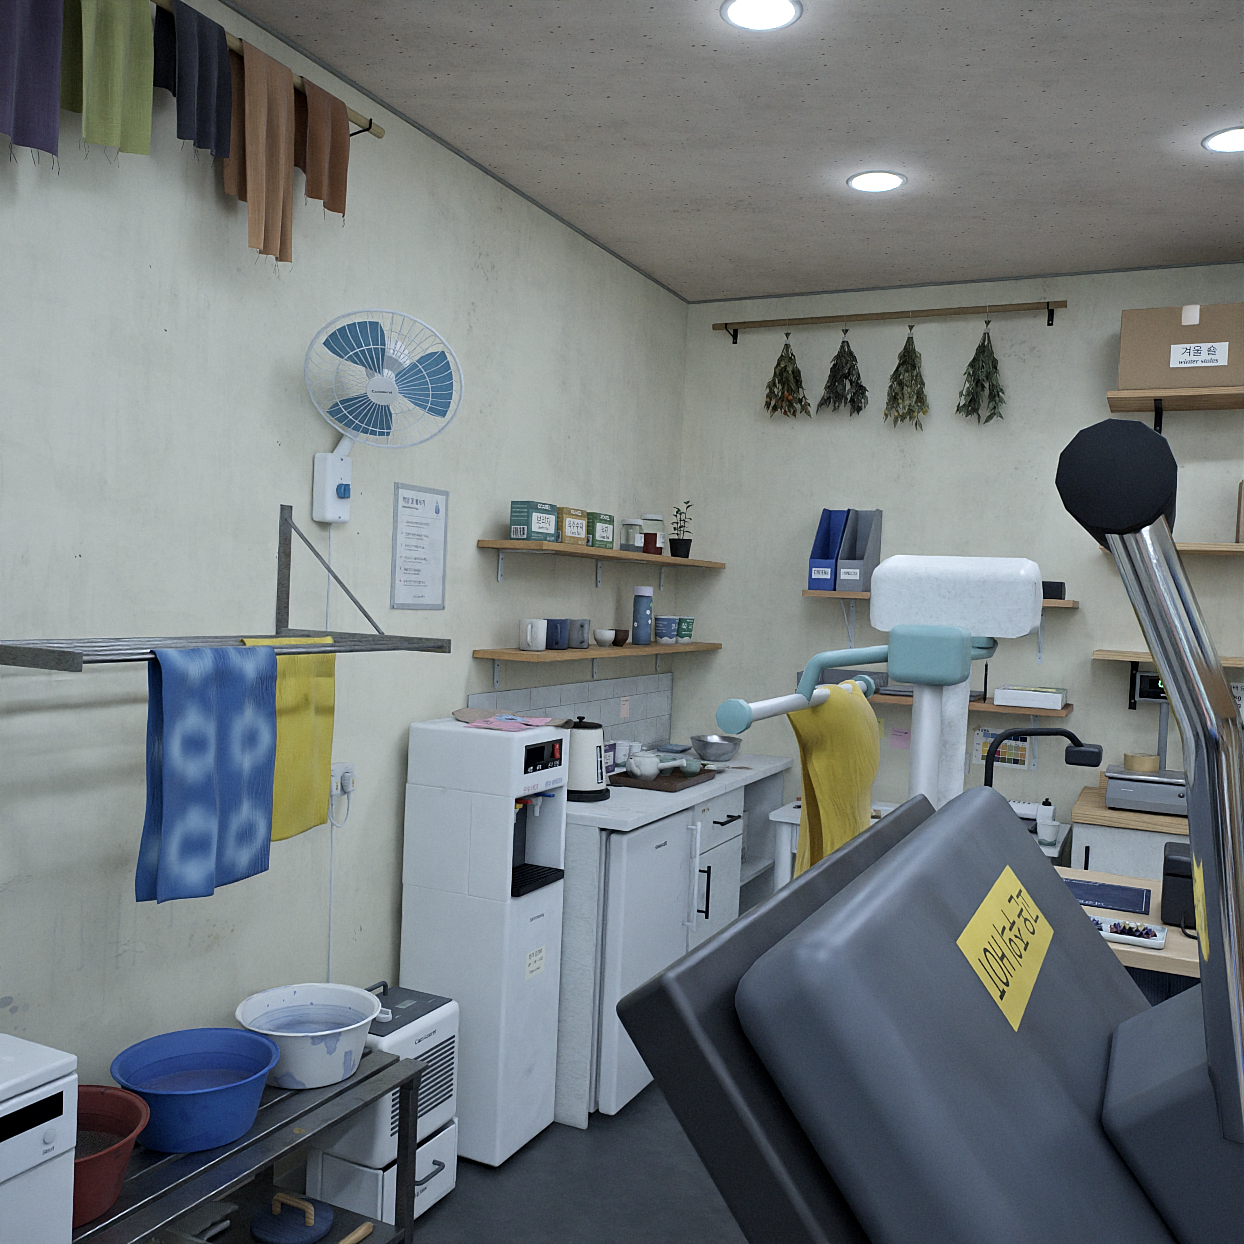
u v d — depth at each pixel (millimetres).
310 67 2599
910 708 4255
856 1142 267
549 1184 2856
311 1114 2190
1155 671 3898
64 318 2063
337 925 2841
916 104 2711
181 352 2307
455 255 3148
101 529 2158
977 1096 285
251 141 2293
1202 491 3832
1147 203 3296
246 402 2474
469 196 3194
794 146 2994
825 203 3412
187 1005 2412
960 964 336
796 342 4432
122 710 2222
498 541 3282
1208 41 2356
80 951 2164
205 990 2456
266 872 2605
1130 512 300
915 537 4242
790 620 4451
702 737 4396
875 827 473
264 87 2304
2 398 1963
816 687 4156
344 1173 2551
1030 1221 265
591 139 3006
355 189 2759
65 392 2073
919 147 2965
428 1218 2680
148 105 2044
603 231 3767
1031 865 486
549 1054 3115
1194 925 2134
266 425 2532
